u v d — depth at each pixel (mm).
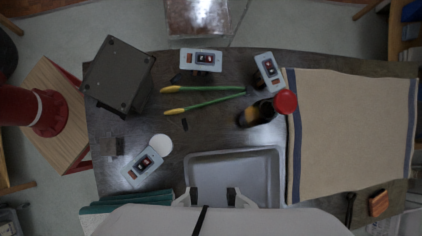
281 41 1137
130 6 1025
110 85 209
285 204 363
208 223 91
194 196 145
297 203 365
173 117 321
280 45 1141
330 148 348
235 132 333
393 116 355
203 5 848
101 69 201
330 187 359
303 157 345
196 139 329
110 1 1005
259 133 337
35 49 1001
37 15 961
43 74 420
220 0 849
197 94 319
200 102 321
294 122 331
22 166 1106
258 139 339
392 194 395
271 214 91
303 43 1150
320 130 341
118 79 210
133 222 98
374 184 372
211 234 82
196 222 93
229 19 865
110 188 329
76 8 988
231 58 314
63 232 1196
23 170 1110
